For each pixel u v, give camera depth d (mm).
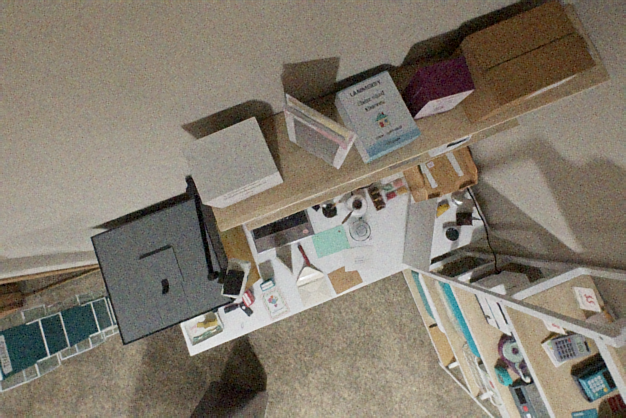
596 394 885
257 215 654
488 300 1187
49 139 459
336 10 423
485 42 582
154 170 735
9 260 1014
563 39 582
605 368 897
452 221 1388
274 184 641
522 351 960
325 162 667
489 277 1260
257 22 388
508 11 631
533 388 1214
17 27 278
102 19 303
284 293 1352
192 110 534
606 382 891
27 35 289
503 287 1150
